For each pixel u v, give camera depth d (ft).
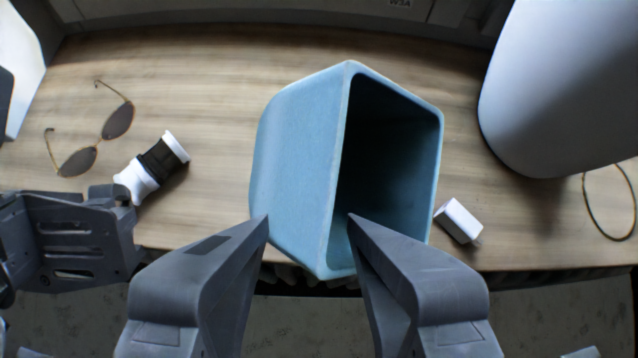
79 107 1.389
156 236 1.188
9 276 0.374
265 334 1.126
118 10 1.387
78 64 1.490
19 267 0.417
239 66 1.479
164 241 1.183
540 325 1.144
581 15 0.595
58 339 1.053
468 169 1.330
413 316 0.235
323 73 0.415
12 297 0.382
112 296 1.140
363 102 0.534
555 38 0.714
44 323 1.070
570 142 0.879
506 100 1.058
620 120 0.664
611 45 0.554
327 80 0.405
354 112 0.607
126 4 1.355
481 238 1.226
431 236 1.225
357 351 1.114
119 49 1.522
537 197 1.297
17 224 0.424
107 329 1.092
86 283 0.507
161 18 1.553
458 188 1.298
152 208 1.226
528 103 0.941
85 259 0.493
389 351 0.316
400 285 0.264
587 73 0.664
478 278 0.238
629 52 0.519
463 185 1.304
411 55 1.541
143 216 1.213
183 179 1.273
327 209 0.387
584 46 0.630
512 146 1.166
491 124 1.242
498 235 1.232
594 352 0.187
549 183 1.324
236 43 1.532
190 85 1.436
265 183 0.516
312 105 0.428
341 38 1.561
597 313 1.153
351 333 1.137
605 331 1.119
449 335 0.218
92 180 1.258
